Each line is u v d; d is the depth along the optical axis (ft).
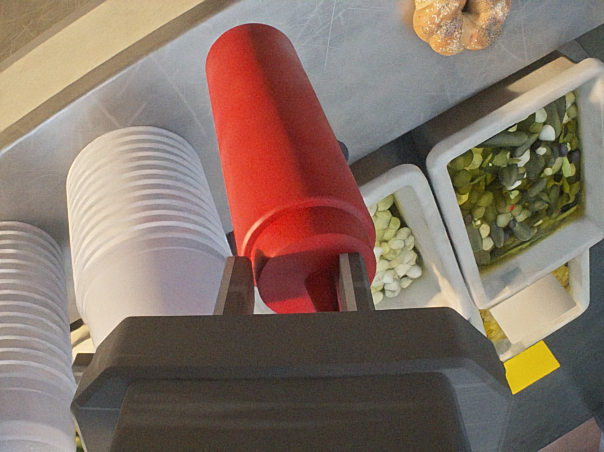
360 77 1.709
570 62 1.902
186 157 1.601
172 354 0.515
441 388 0.478
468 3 1.619
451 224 2.046
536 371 3.192
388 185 1.830
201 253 1.339
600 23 1.849
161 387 0.490
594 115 1.990
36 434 1.272
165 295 1.219
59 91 1.537
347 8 1.553
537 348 3.286
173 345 0.525
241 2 1.453
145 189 1.398
